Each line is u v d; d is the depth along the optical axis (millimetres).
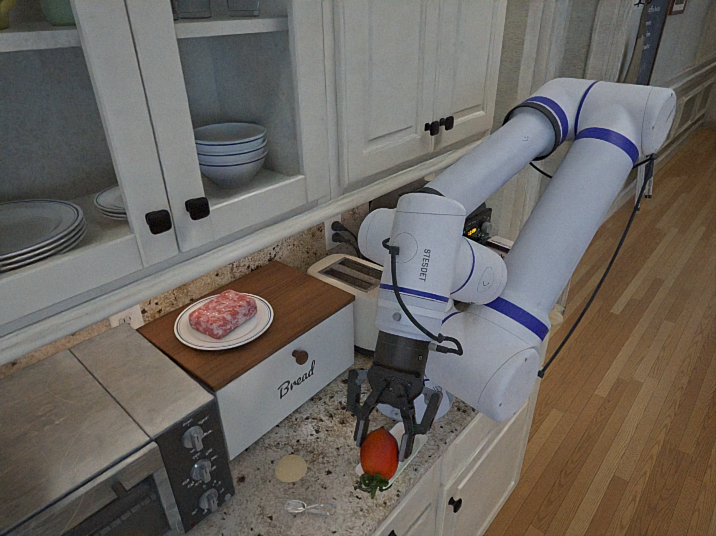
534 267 943
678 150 6082
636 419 2302
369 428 1095
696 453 2129
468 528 1506
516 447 1658
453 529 1392
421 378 672
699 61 5218
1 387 842
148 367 882
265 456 1032
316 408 1150
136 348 930
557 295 959
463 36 1144
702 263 3599
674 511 1894
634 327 2929
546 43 2327
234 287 1209
